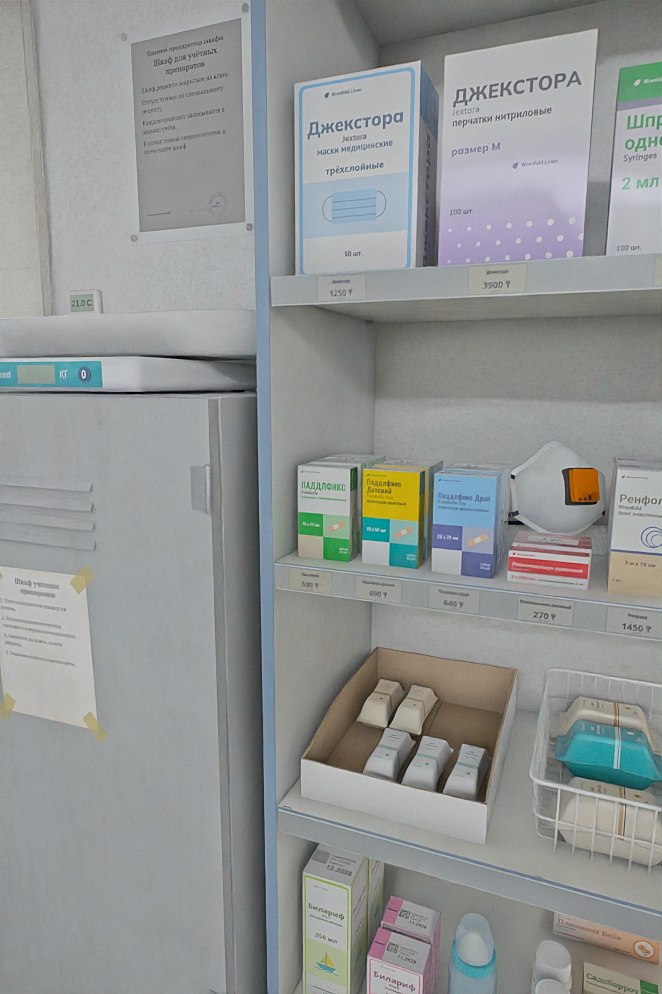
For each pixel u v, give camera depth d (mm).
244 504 705
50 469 718
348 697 902
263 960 836
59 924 842
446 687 988
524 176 576
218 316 742
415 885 1022
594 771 791
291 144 671
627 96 606
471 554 646
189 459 646
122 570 703
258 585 749
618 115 611
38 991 883
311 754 786
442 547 656
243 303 1062
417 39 881
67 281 1189
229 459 669
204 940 748
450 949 907
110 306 1162
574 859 672
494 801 756
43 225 1171
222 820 713
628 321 842
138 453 668
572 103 553
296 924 838
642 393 849
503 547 714
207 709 690
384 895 1002
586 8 802
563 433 894
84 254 1165
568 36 546
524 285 556
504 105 572
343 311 812
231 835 732
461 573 653
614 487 614
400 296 597
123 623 715
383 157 619
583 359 869
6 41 1136
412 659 1001
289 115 663
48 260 1158
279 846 770
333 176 640
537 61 557
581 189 561
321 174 644
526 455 918
